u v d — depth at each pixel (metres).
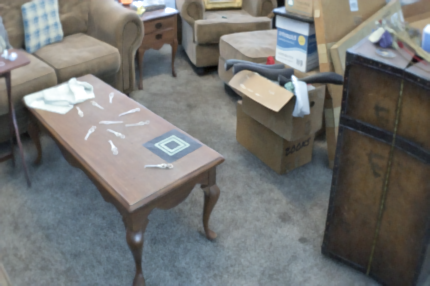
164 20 3.706
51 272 1.902
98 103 2.449
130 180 1.803
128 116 2.311
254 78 2.549
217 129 3.142
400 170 1.645
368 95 1.665
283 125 2.461
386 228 1.758
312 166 2.744
